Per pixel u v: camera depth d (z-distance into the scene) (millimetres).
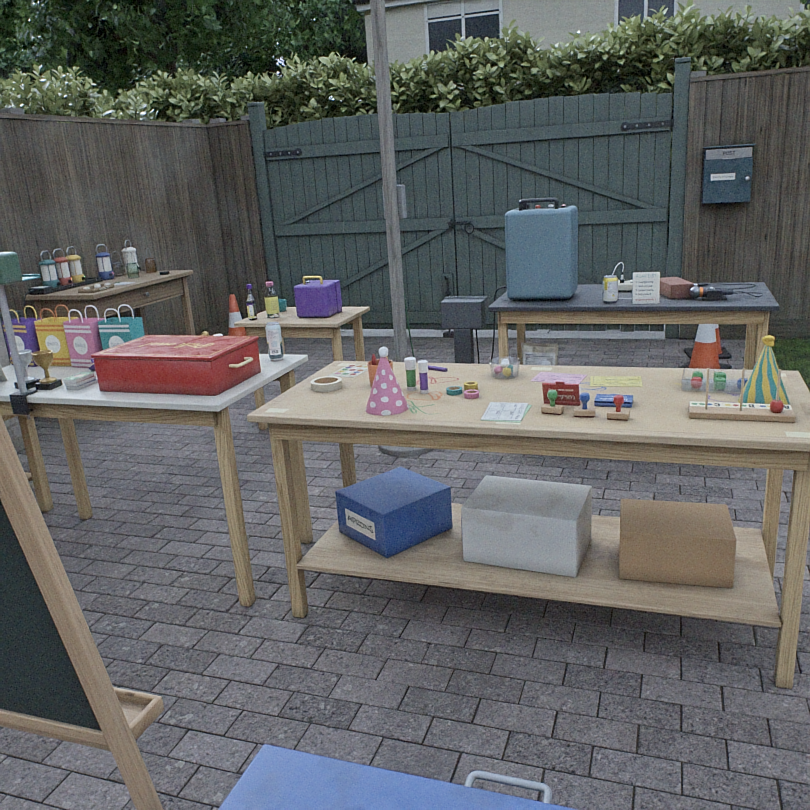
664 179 5346
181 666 2201
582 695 1973
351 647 2235
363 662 2164
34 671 1151
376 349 5919
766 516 2285
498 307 3403
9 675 1180
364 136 5943
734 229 5258
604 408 2007
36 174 4646
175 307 6008
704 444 1763
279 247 6473
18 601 1075
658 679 2014
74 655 1083
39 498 3306
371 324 6415
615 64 10698
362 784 1164
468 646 2205
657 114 5236
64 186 4861
